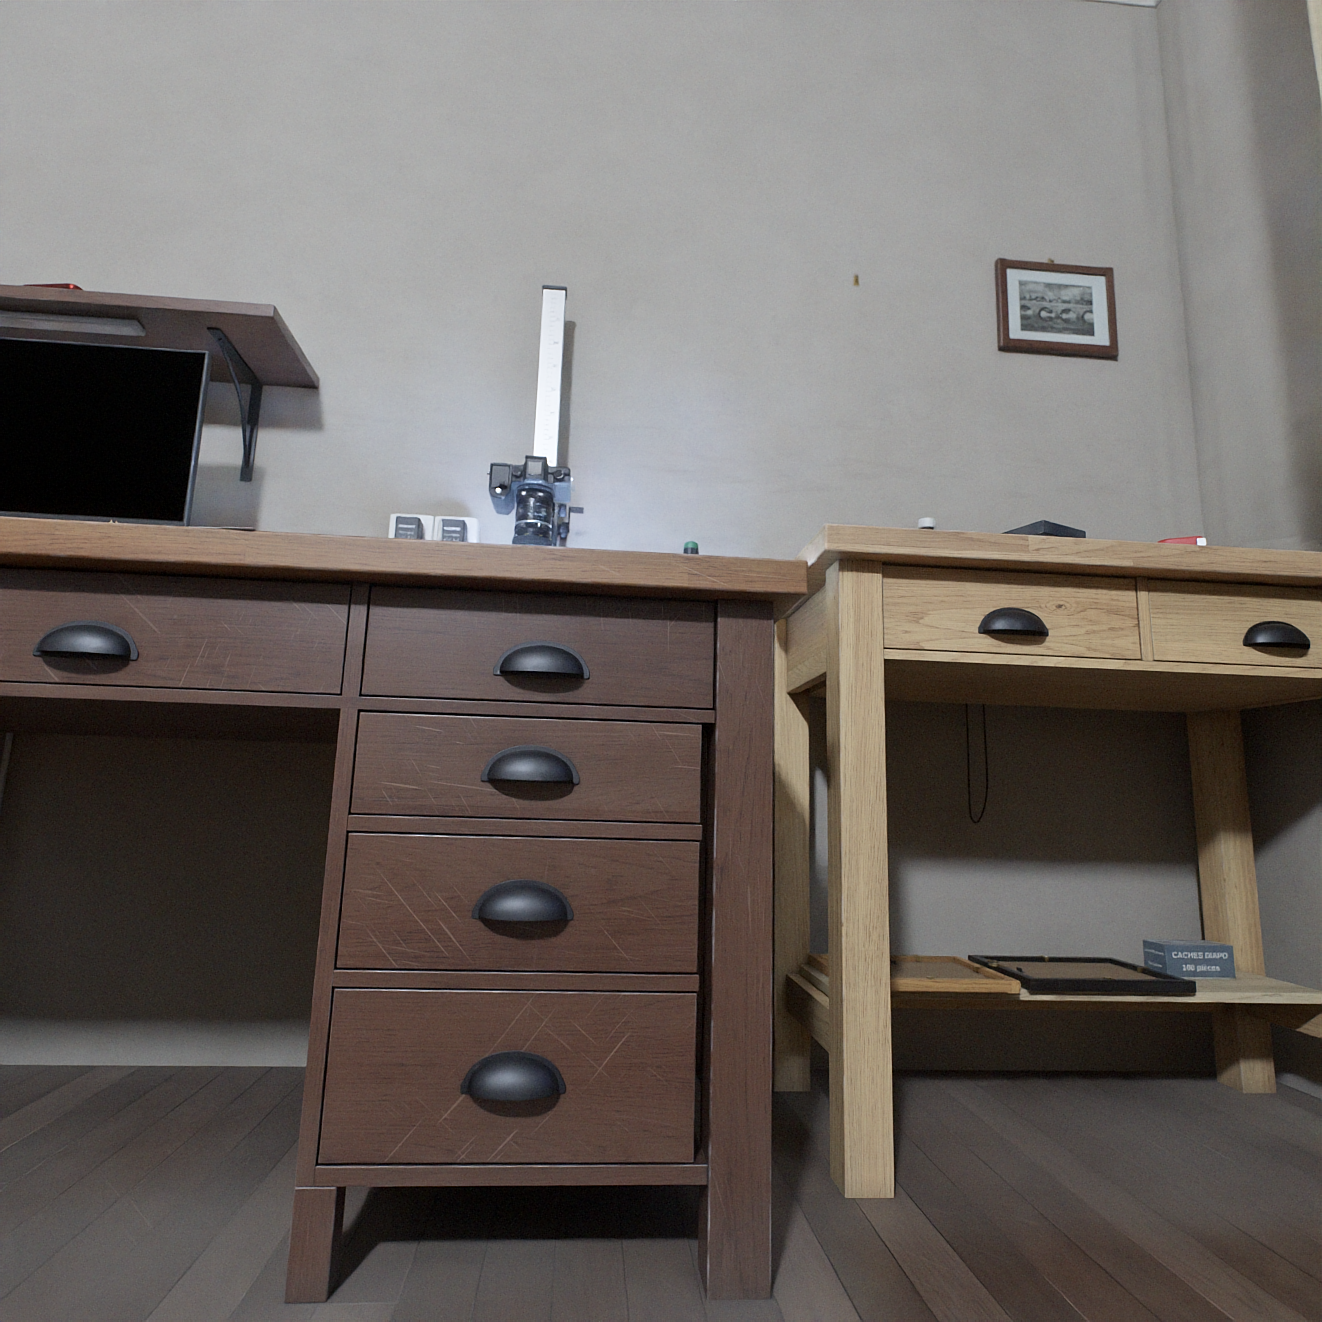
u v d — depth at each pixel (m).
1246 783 1.568
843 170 1.866
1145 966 1.401
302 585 0.895
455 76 1.824
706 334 1.767
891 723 1.653
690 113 1.859
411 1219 0.939
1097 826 1.652
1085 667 1.177
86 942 1.461
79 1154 1.080
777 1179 1.069
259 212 1.729
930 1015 1.561
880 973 1.074
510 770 0.855
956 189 1.883
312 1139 0.802
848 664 1.142
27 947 1.451
